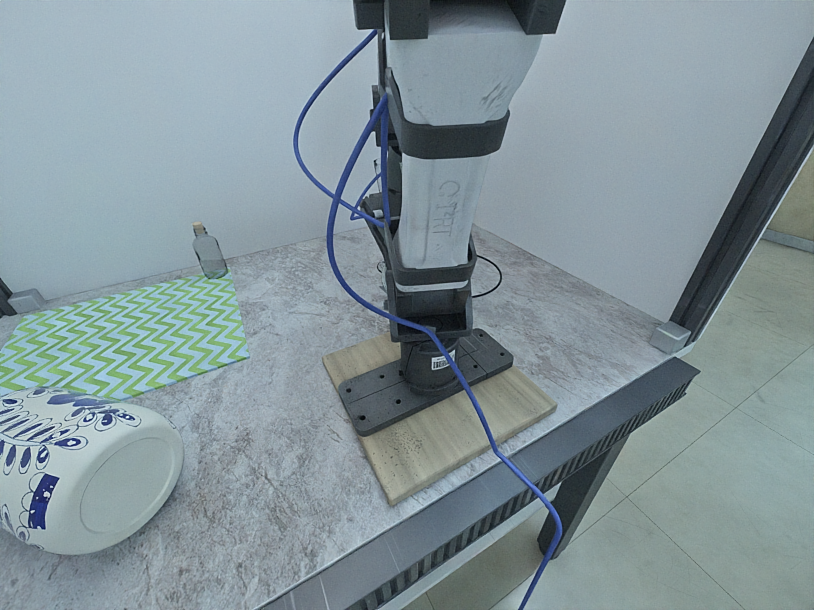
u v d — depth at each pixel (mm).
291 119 628
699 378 1292
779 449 1051
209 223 647
